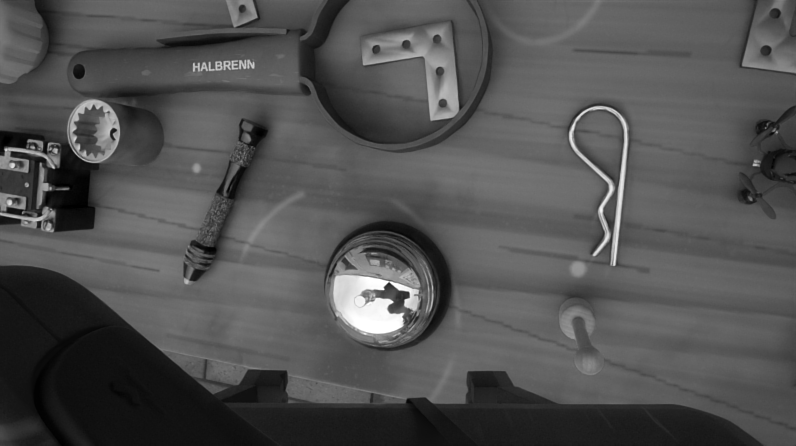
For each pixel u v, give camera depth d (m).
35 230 0.458
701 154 0.336
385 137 0.383
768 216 0.308
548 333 0.363
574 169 0.354
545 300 0.363
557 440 0.152
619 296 0.351
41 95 0.450
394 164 0.382
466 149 0.370
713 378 0.341
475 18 0.365
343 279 0.350
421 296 0.346
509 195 0.365
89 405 0.051
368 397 1.301
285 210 0.404
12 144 0.425
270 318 0.411
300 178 0.400
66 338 0.057
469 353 0.376
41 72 0.449
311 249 0.400
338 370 0.400
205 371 1.405
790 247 0.327
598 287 0.354
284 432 0.154
